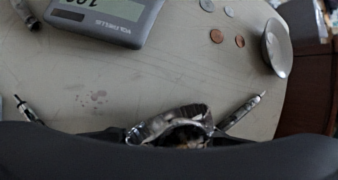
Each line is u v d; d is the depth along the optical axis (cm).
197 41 11.9
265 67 16.0
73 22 6.6
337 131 13.8
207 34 12.2
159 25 10.6
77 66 8.7
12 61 6.1
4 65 5.7
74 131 9.0
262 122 17.1
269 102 17.2
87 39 8.7
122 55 9.9
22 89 6.8
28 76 7.0
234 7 13.2
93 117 9.5
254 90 15.4
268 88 16.7
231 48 13.4
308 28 51.5
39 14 6.6
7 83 6.0
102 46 9.2
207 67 12.5
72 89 8.7
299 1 60.3
